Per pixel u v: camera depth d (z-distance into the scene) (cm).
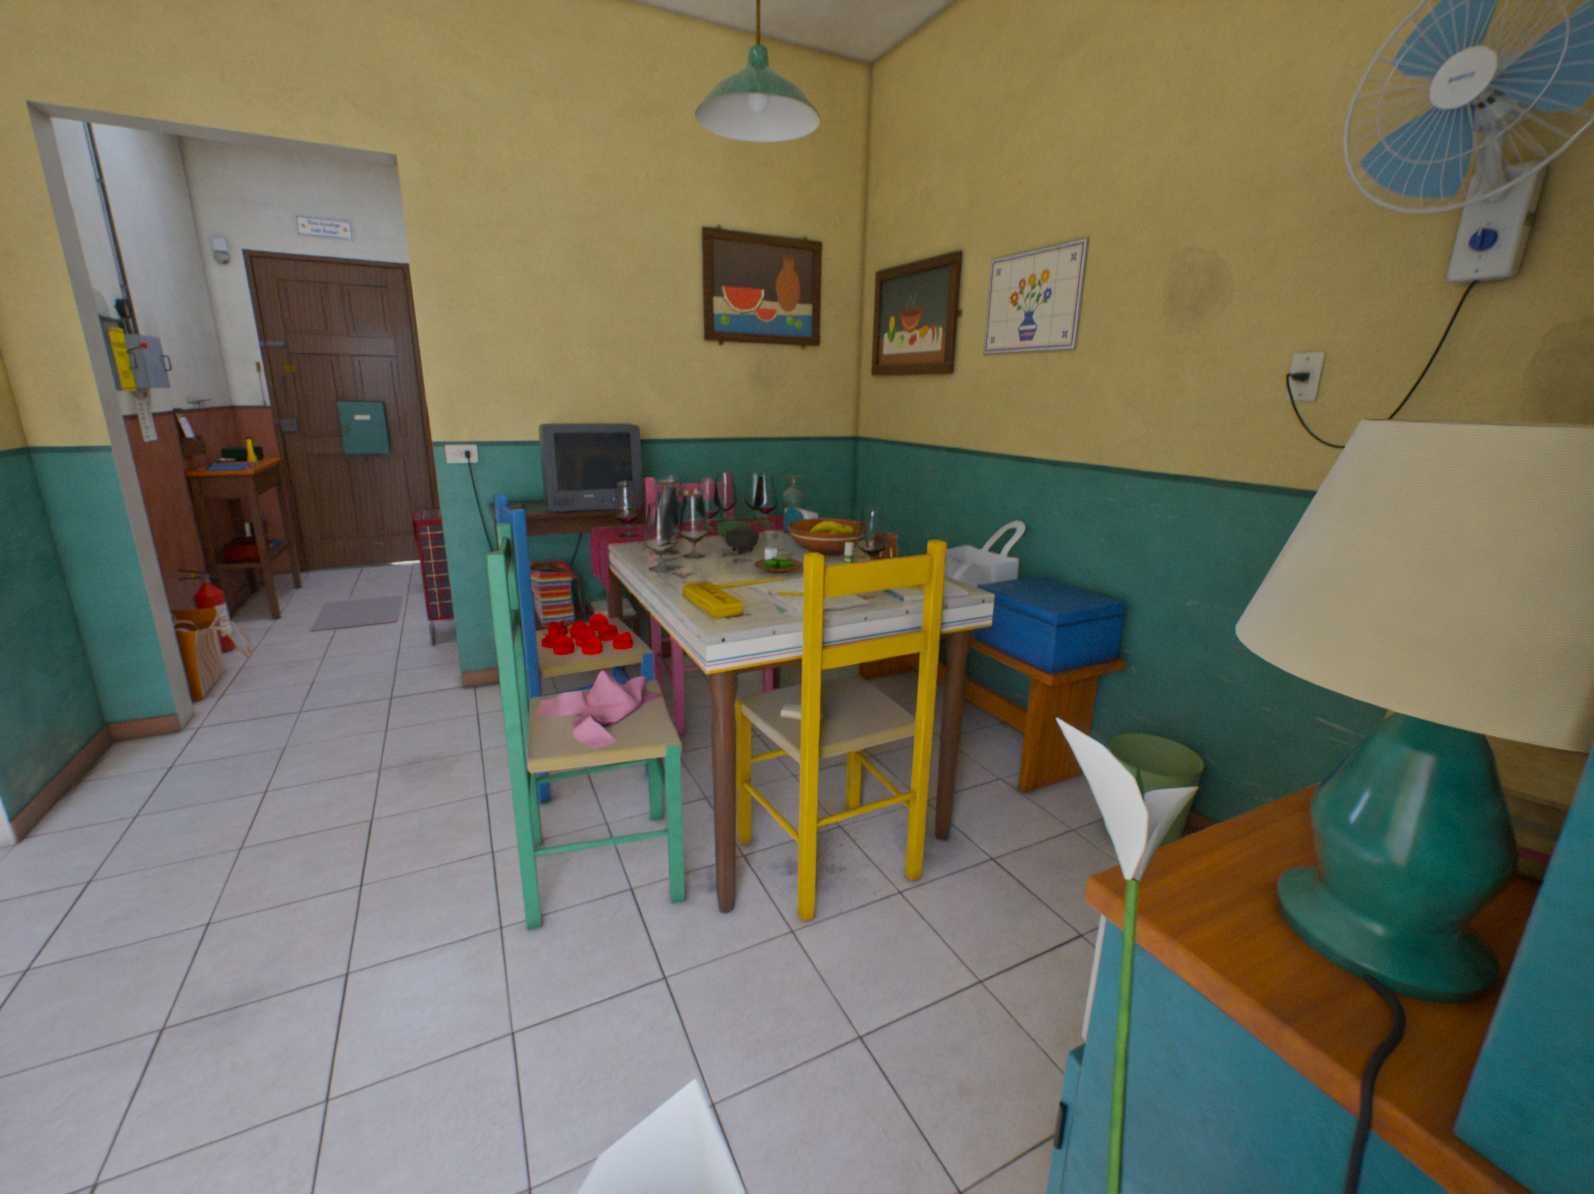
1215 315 186.3
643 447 308.4
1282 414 174.0
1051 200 230.6
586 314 284.4
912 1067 133.8
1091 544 230.9
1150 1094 54.8
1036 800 223.2
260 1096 126.1
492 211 260.9
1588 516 34.6
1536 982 33.4
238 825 203.2
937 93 274.6
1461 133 118.9
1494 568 36.3
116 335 271.6
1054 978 154.9
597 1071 131.9
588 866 188.4
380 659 328.0
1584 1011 32.0
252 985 149.3
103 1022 140.1
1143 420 208.8
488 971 154.0
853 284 334.3
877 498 344.8
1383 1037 42.8
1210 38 179.9
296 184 425.2
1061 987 152.6
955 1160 117.7
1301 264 166.7
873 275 327.4
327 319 449.8
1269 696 184.2
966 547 267.2
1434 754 44.8
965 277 271.5
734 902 176.2
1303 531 46.6
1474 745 44.4
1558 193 127.9
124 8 206.6
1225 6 175.8
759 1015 144.4
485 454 280.4
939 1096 128.4
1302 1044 42.6
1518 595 35.6
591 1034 139.4
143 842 194.9
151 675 249.4
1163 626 210.2
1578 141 125.0
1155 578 210.9
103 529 233.7
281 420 448.2
